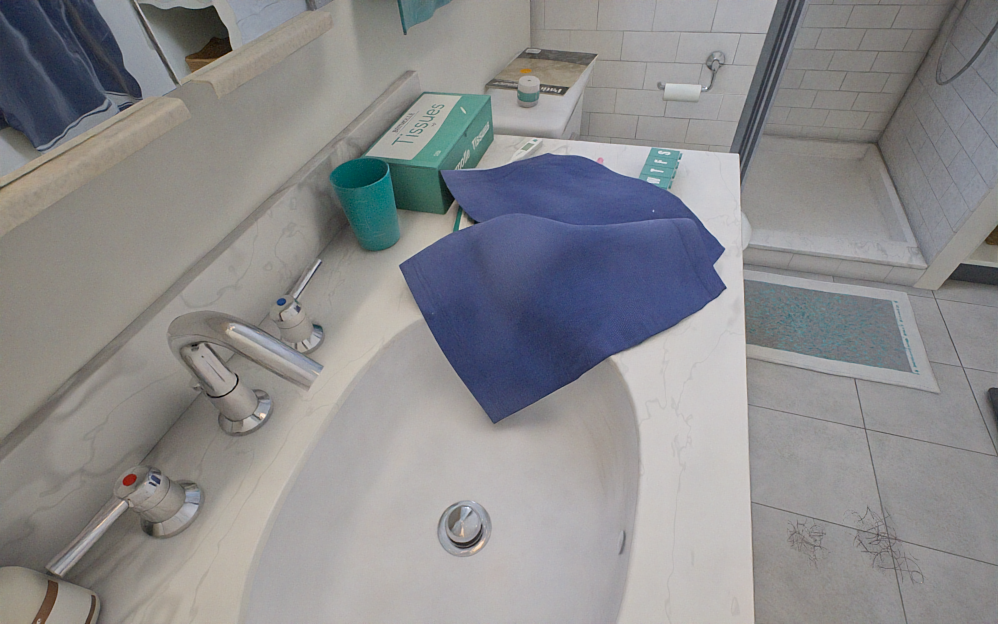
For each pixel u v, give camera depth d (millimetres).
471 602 473
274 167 557
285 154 570
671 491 387
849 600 1050
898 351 1474
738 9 1227
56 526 380
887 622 1018
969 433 1287
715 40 1291
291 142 576
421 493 551
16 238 338
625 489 451
